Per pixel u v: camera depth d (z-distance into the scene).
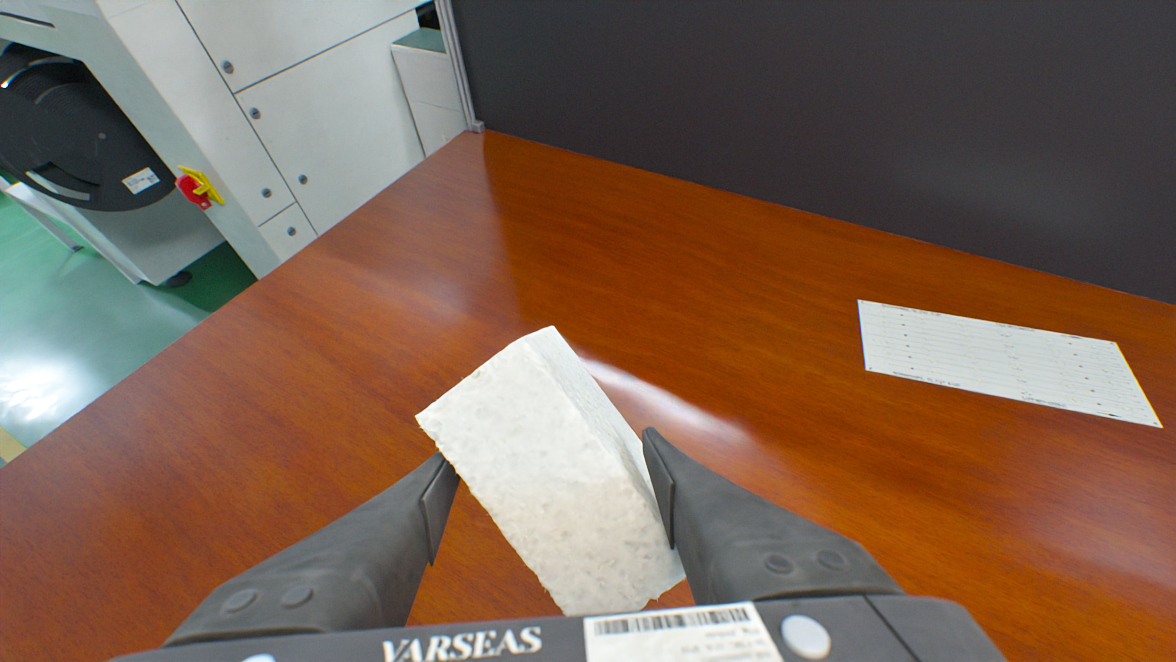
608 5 0.656
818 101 0.612
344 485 0.471
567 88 0.779
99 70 0.717
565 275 0.654
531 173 0.825
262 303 0.642
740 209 0.736
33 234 2.104
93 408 0.542
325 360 0.574
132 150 1.063
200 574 0.422
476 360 0.565
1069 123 0.509
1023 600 0.386
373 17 0.932
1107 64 0.466
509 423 0.131
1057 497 0.437
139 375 0.570
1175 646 0.363
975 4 0.481
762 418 0.501
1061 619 0.377
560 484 0.131
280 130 0.845
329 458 0.490
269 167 0.850
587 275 0.653
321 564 0.088
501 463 0.132
